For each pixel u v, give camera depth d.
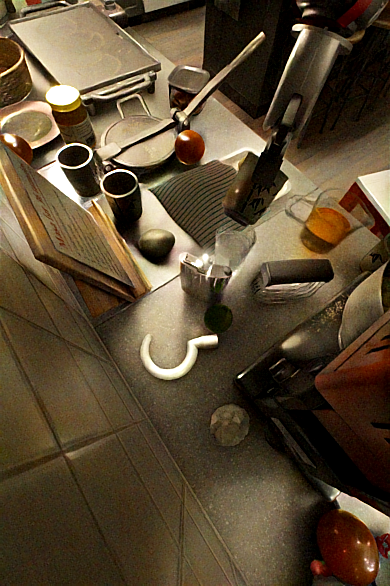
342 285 0.555
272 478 0.411
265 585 0.360
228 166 0.622
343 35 0.304
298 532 0.385
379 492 0.239
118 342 0.485
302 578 0.365
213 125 0.745
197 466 0.412
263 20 1.678
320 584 0.339
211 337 0.470
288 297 0.526
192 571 0.207
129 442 0.265
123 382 0.448
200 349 0.487
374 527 0.391
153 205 0.619
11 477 0.099
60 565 0.095
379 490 0.241
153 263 0.556
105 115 0.741
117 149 0.629
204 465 0.413
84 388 0.240
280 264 0.421
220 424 0.393
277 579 0.363
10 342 0.164
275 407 0.331
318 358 0.333
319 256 0.582
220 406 0.449
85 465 0.155
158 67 0.763
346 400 0.188
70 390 0.206
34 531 0.093
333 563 0.329
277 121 0.330
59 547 0.099
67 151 0.557
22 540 0.087
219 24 1.951
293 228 0.610
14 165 0.362
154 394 0.452
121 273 0.480
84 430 0.184
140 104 0.768
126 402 0.370
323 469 0.308
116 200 0.511
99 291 0.514
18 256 0.318
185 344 0.489
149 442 0.348
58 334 0.270
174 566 0.182
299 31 0.291
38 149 0.675
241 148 0.711
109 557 0.123
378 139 2.139
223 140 0.721
